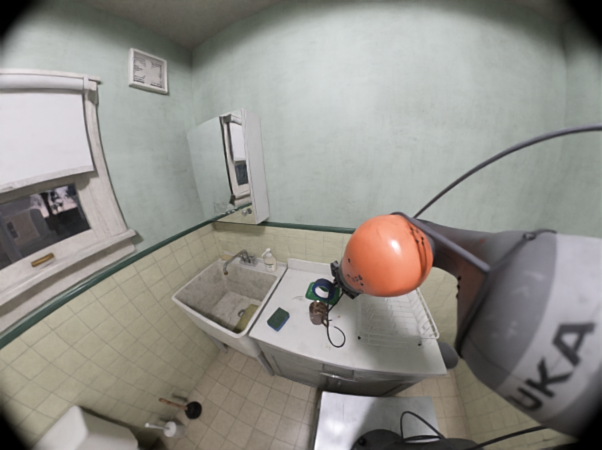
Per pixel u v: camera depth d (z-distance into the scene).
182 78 0.558
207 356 0.906
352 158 0.587
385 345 0.420
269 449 0.424
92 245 0.329
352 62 0.413
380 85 0.425
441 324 0.763
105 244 0.362
